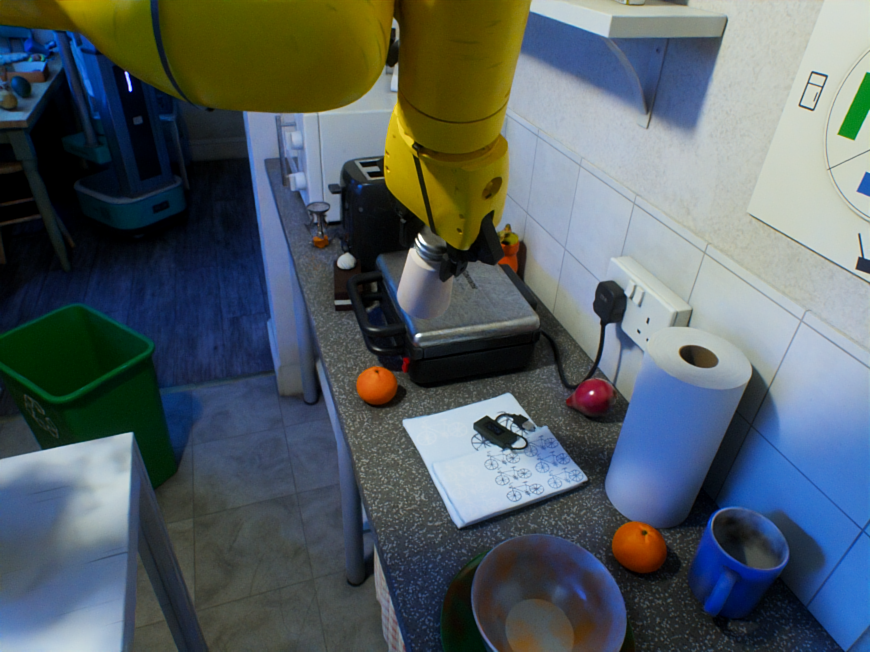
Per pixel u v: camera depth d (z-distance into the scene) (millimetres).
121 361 1802
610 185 888
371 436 847
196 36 273
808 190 584
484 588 619
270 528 1762
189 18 268
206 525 1759
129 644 641
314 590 1610
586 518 748
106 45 295
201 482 1887
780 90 603
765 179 630
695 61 703
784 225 616
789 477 656
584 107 933
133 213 3043
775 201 622
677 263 776
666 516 726
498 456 810
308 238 1327
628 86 825
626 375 924
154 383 1697
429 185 451
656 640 625
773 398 661
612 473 762
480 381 956
